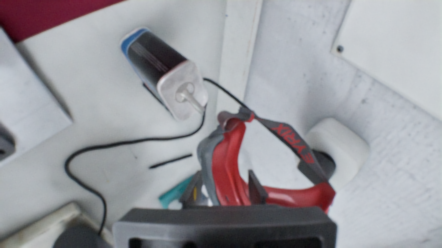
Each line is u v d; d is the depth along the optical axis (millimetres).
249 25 302
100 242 329
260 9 286
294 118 340
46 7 170
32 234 297
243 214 96
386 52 189
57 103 227
